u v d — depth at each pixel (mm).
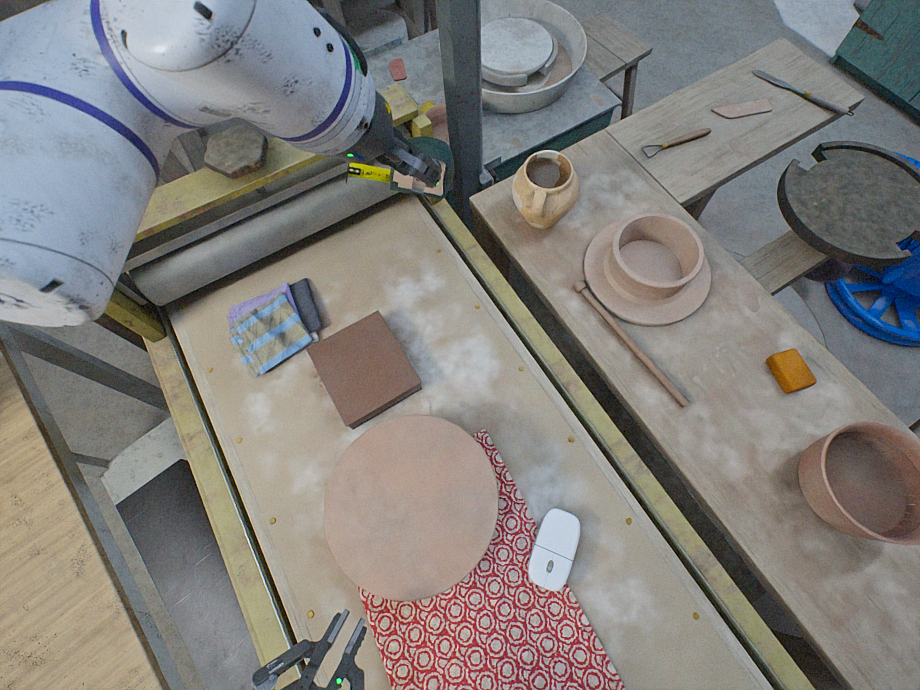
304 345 847
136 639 673
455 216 988
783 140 1097
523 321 887
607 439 796
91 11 315
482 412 805
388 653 663
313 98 366
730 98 1155
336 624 548
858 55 2188
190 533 1264
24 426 799
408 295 899
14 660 666
